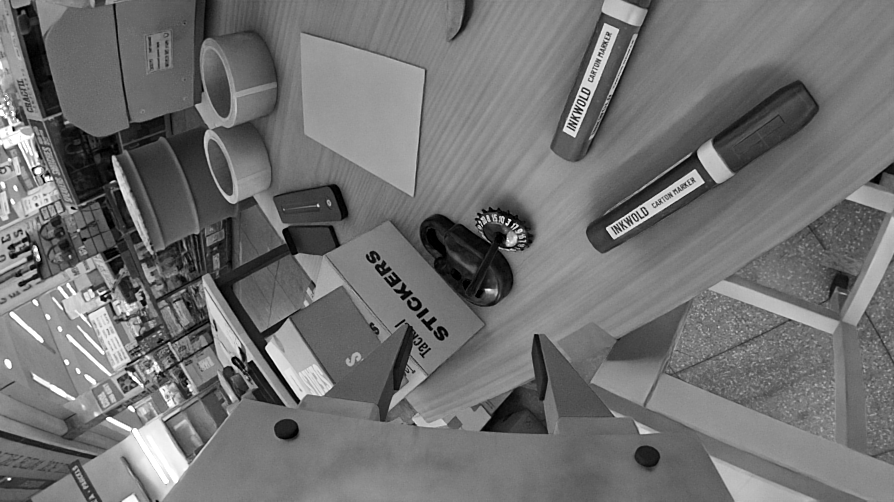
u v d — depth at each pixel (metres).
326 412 0.110
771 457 0.182
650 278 0.213
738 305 0.947
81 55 0.342
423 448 0.088
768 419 0.204
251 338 1.415
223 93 0.421
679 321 0.292
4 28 1.843
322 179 0.402
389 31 0.265
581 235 0.234
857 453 0.164
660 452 0.084
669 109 0.172
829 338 0.787
